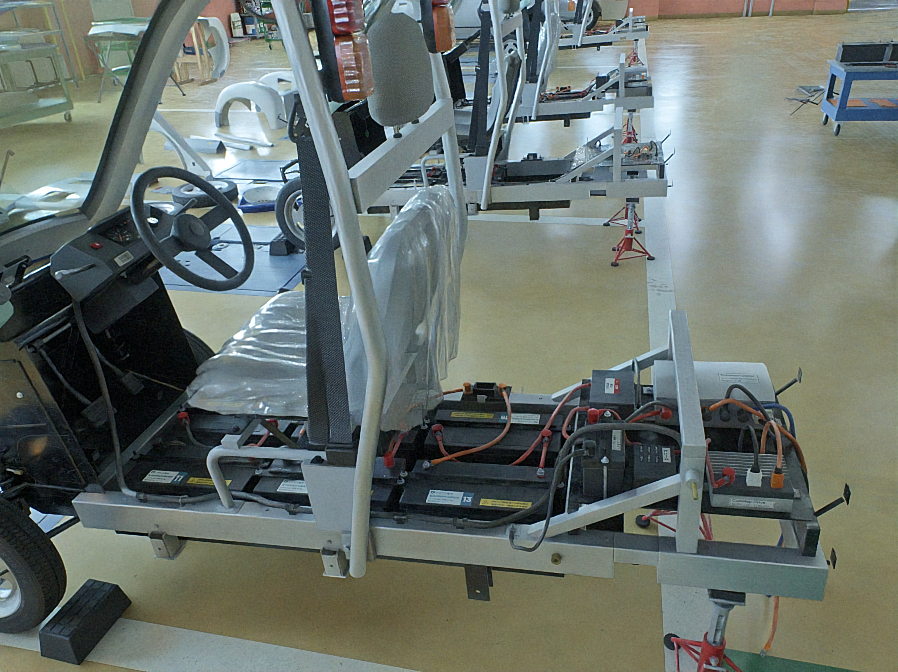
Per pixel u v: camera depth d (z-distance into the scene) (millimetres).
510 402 1974
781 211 4490
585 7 10060
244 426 1614
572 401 1945
